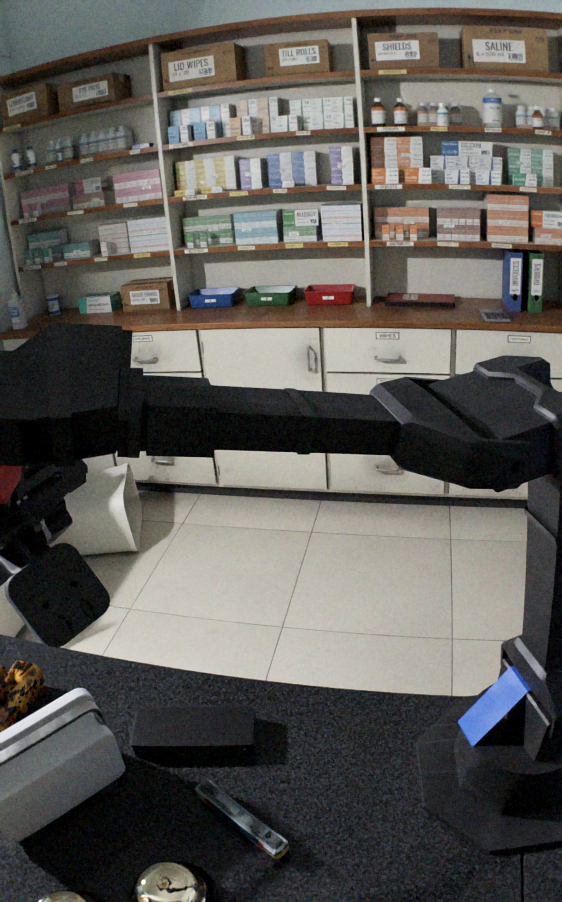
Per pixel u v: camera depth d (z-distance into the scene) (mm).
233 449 304
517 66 1958
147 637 2105
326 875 478
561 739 477
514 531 2505
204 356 2569
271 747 624
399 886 459
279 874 482
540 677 455
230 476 2823
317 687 700
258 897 461
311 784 576
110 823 536
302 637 2064
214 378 2607
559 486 368
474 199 2413
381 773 580
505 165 2311
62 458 294
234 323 2460
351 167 2307
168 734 619
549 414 314
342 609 2178
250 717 637
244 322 2450
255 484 2814
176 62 2218
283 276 2764
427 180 2265
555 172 2271
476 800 525
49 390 275
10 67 2522
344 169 2319
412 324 2305
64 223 2850
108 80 2298
